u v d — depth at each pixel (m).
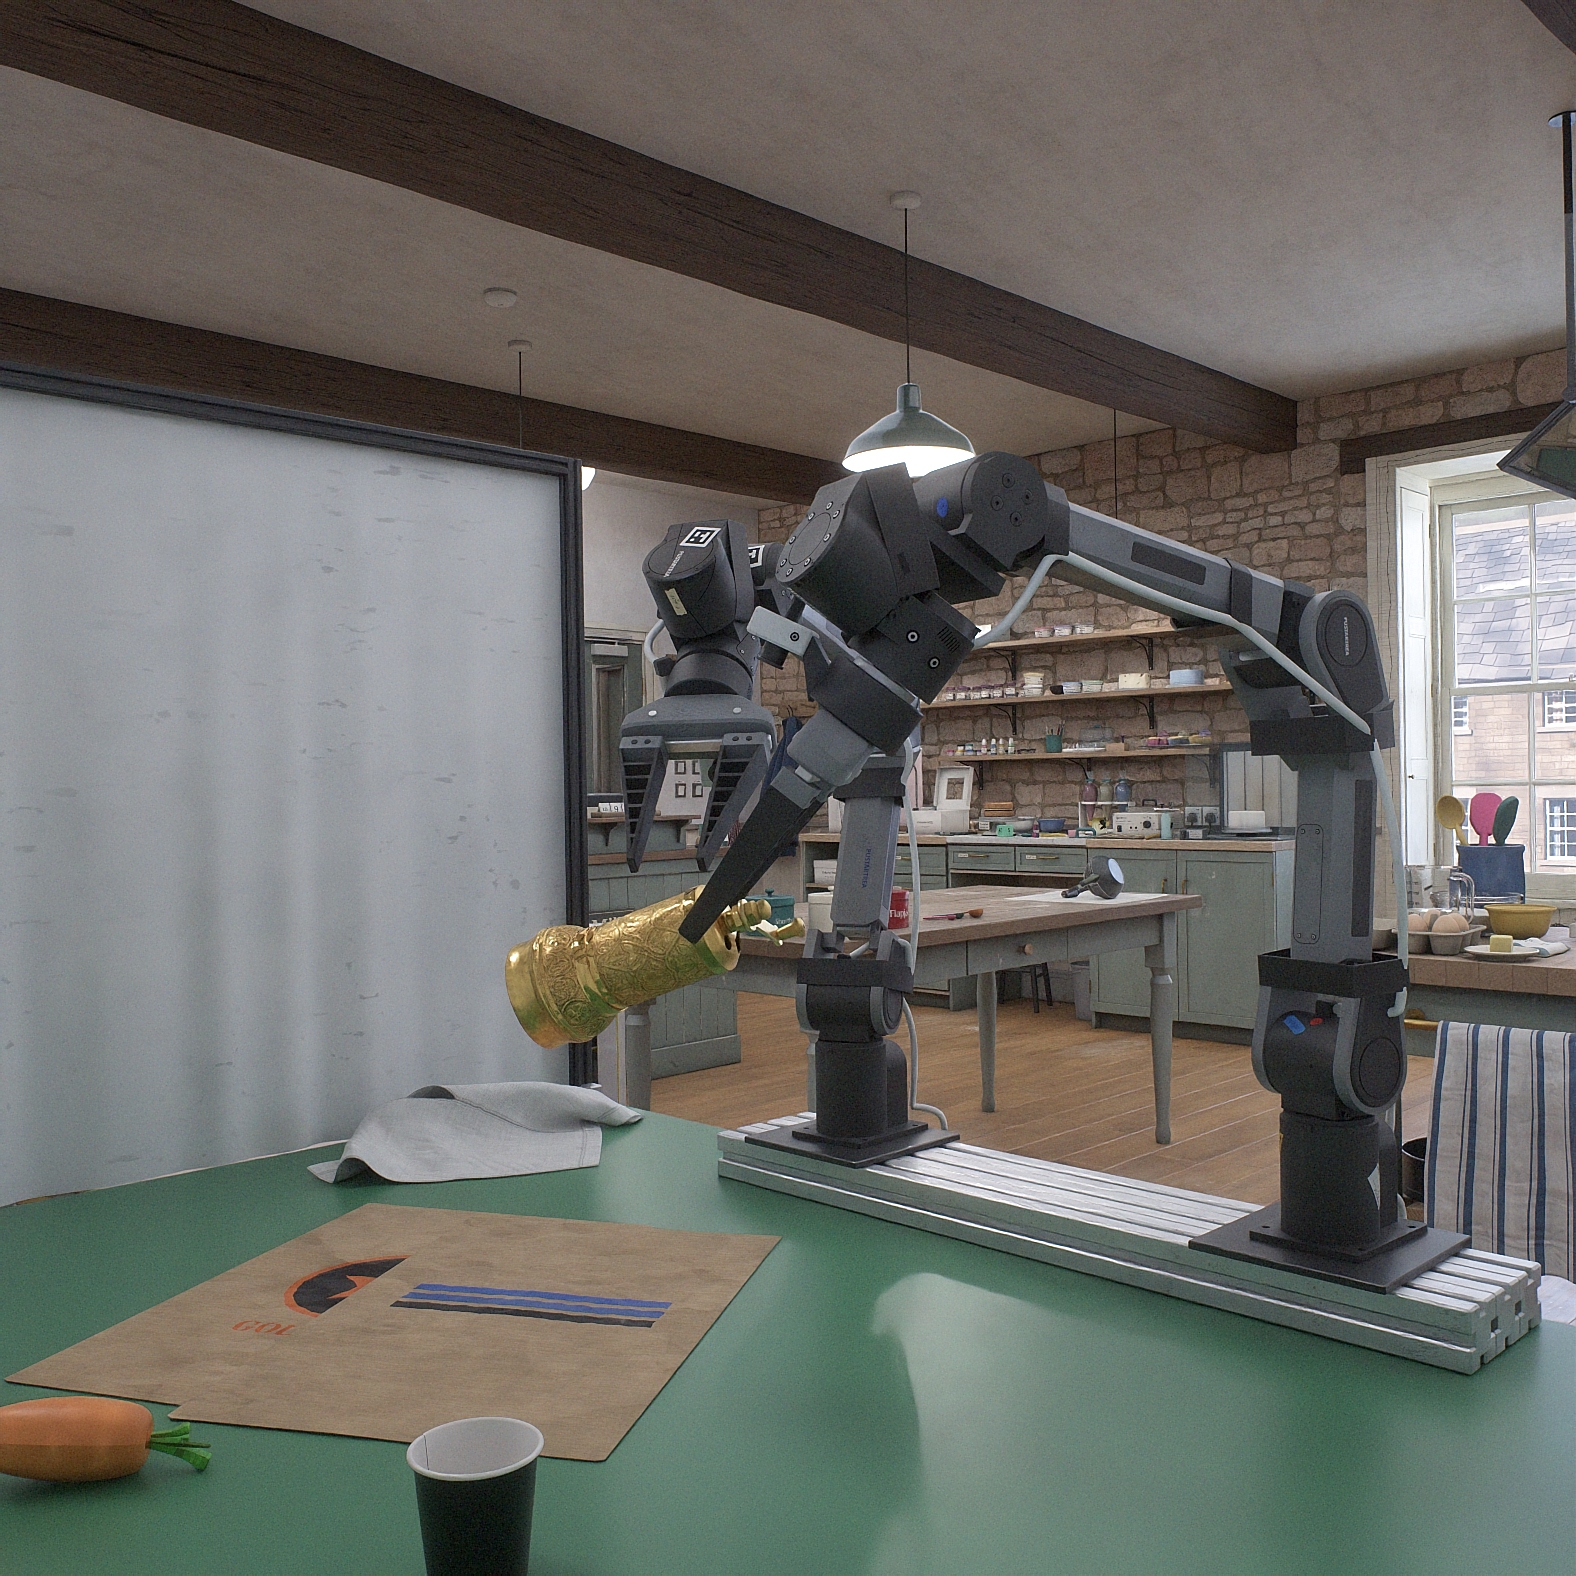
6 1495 0.764
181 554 1.425
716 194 4.320
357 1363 0.930
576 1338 0.970
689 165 4.205
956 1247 1.151
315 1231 1.214
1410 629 6.662
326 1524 0.730
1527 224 4.750
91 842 1.360
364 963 1.549
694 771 9.096
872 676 0.831
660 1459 0.796
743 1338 0.969
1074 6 3.368
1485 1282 0.940
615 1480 0.773
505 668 1.684
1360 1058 0.965
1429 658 6.814
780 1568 0.683
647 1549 0.702
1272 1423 0.827
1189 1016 6.628
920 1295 1.045
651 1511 0.739
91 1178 1.358
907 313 4.460
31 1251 1.175
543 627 1.715
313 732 1.521
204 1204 1.303
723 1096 5.615
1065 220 4.665
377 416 6.146
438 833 1.621
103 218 4.512
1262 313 5.634
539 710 1.710
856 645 0.832
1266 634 0.951
